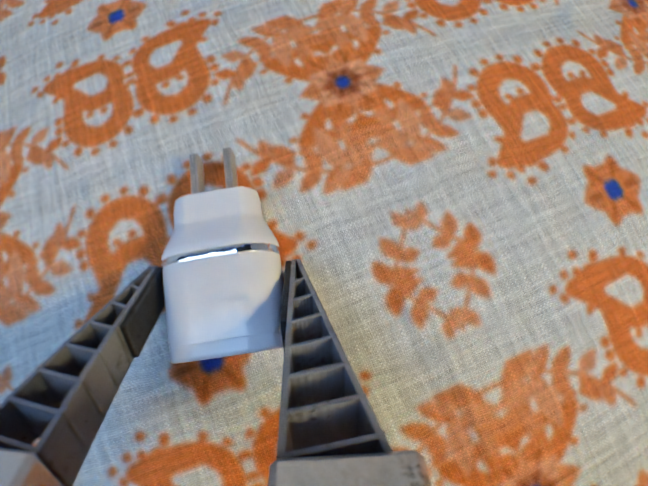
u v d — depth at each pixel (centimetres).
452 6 16.5
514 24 16.3
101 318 10.1
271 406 12.4
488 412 12.2
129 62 15.9
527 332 12.9
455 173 14.4
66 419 7.0
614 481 11.5
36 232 14.0
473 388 12.4
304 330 9.8
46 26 16.8
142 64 15.9
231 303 10.7
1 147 15.0
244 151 14.7
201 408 12.4
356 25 16.2
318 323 9.8
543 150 14.6
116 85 15.6
